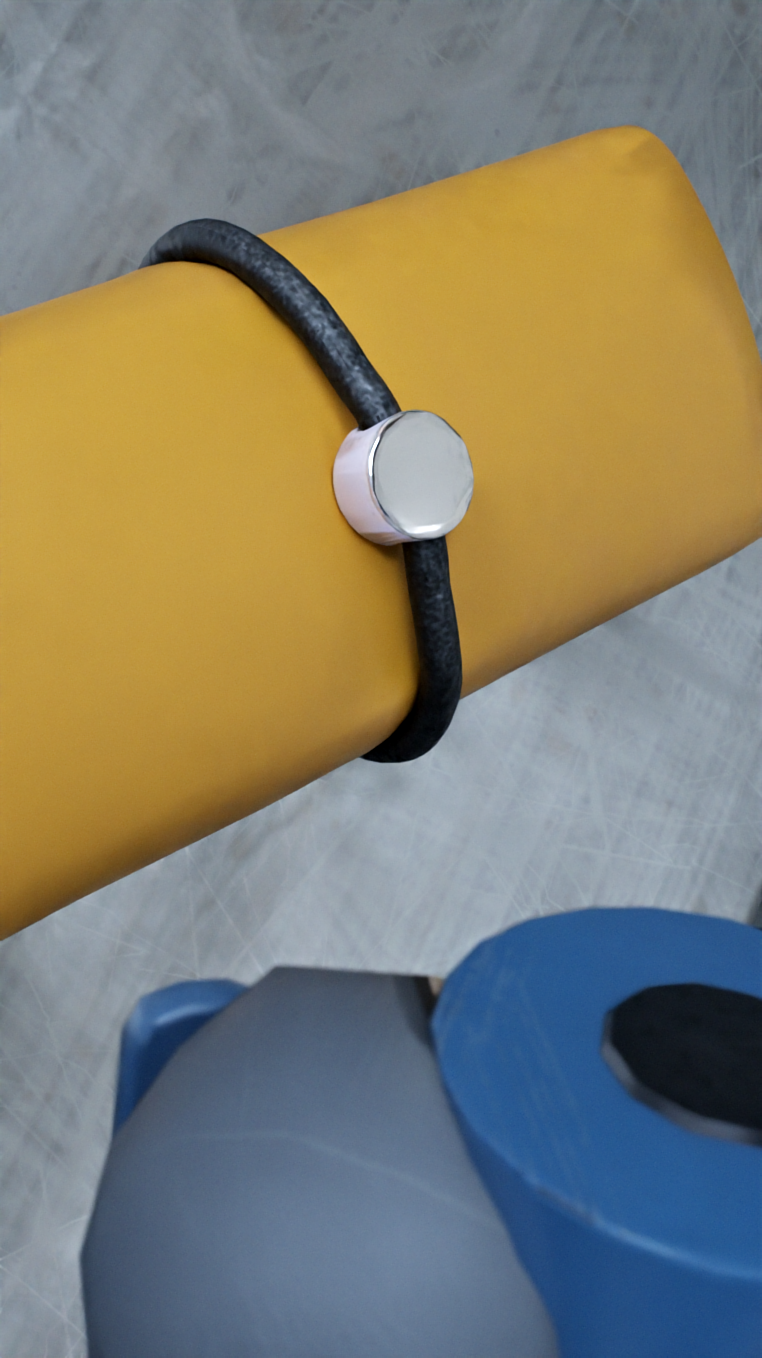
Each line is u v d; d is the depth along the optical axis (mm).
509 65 228
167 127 198
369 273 171
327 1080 57
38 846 146
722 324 206
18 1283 184
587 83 236
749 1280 50
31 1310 184
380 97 216
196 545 151
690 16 248
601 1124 56
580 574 187
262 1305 53
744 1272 50
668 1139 55
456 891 219
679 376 198
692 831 243
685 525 202
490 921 222
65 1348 186
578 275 189
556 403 181
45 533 143
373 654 168
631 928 67
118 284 163
